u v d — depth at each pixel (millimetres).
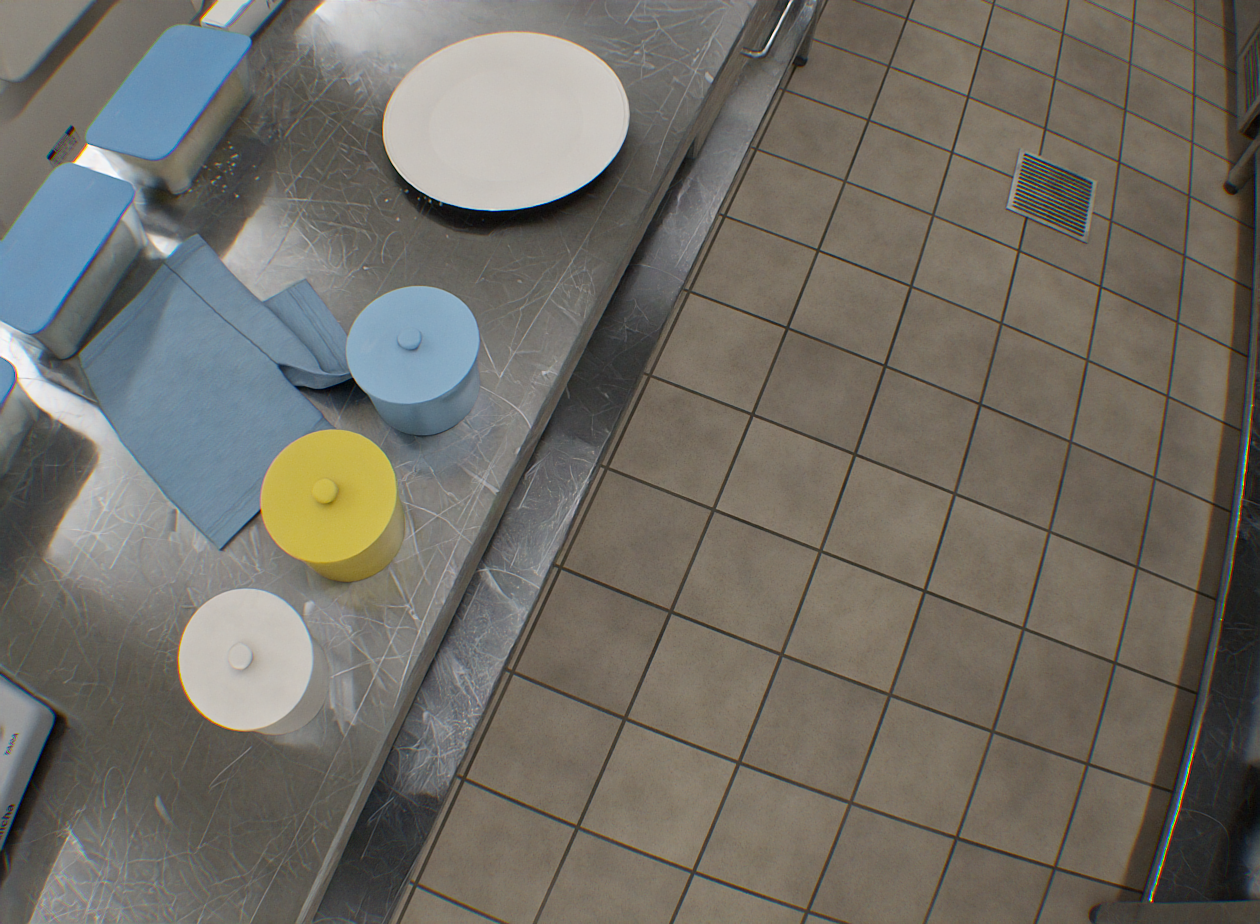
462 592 885
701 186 1836
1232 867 1373
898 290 2005
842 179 2111
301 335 942
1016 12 2390
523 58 1083
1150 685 1700
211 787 773
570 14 1134
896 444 1870
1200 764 1446
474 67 1077
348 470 806
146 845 746
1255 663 1518
